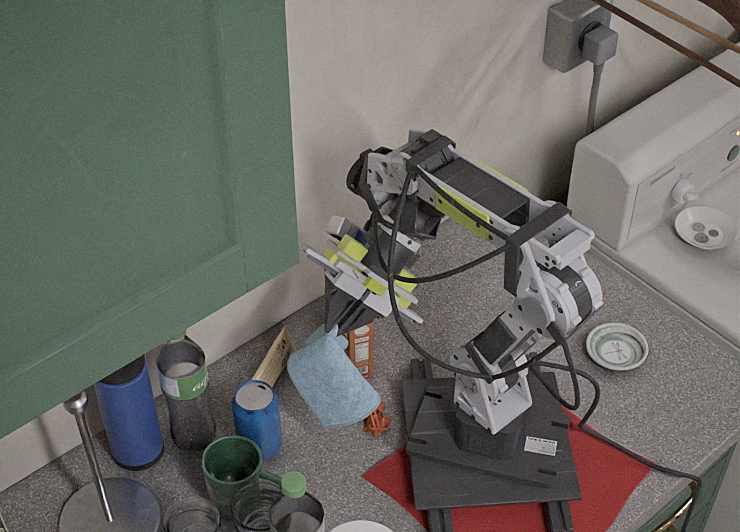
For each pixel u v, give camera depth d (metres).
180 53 1.024
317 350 1.596
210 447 1.640
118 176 1.053
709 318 1.929
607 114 2.285
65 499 1.688
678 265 2.009
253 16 1.054
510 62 1.970
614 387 1.830
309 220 1.842
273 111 1.140
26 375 1.110
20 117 0.943
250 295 1.846
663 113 2.019
